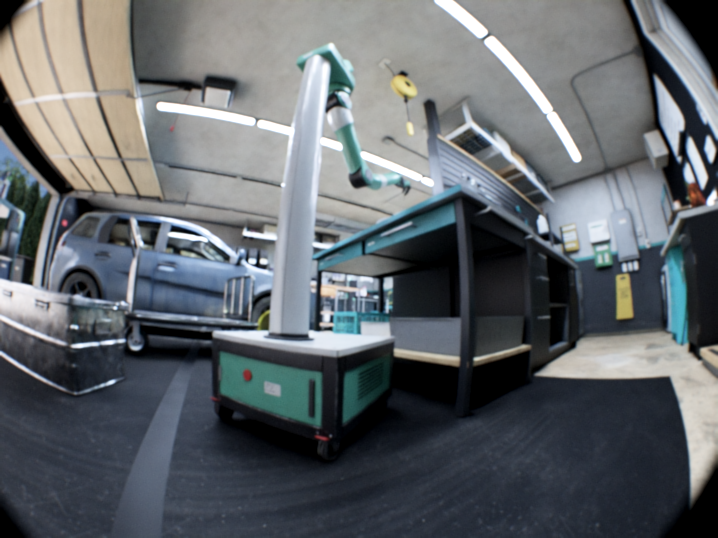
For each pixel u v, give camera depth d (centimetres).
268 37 147.2
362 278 723.5
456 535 23.9
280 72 188.6
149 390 79.4
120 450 34.7
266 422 61.0
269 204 492.9
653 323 166.1
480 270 161.4
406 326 124.4
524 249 121.8
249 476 42.2
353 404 63.1
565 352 183.0
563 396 77.9
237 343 69.7
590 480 23.5
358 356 66.2
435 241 123.6
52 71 67.4
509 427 63.4
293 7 120.1
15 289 42.2
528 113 200.0
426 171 355.3
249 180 389.5
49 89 83.6
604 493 17.1
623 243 217.3
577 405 64.1
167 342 208.1
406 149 304.5
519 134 237.5
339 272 222.3
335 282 735.8
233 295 227.3
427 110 217.2
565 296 189.0
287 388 60.4
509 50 132.7
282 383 61.3
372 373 76.7
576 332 195.0
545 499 25.2
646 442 21.5
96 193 324.1
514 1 83.5
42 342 45.7
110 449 33.0
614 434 34.4
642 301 188.3
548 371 127.6
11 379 27.7
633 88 91.1
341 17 131.6
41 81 66.4
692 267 49.6
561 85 145.2
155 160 305.5
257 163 346.9
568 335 180.4
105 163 247.5
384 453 57.7
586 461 30.5
